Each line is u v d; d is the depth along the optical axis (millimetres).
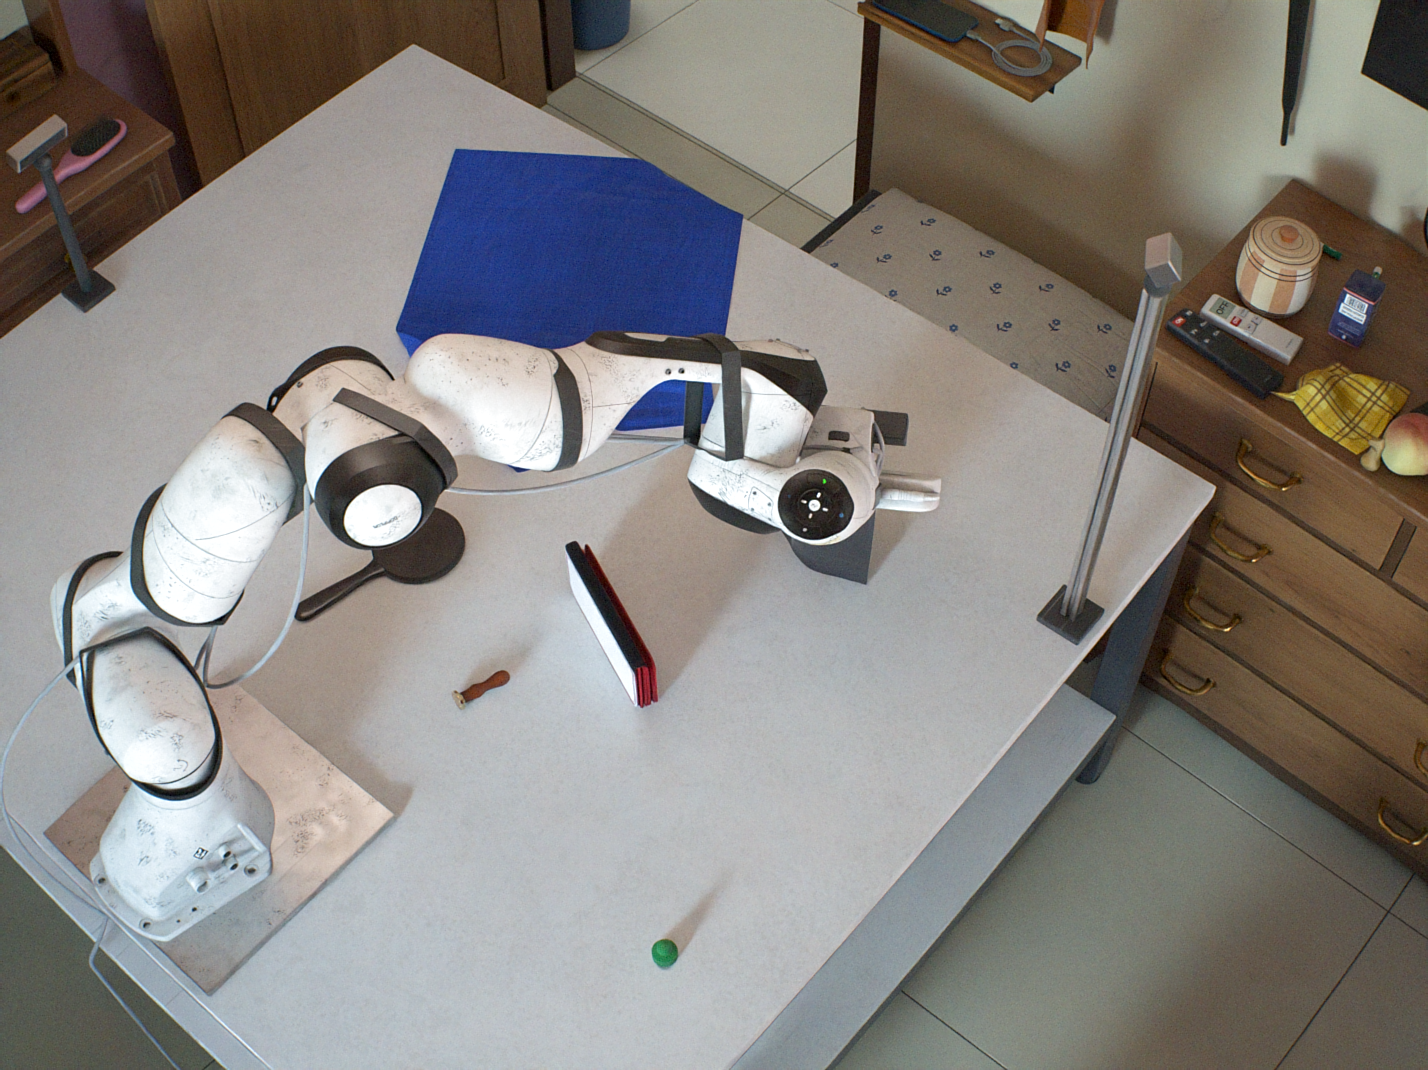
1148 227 2777
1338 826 2708
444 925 1824
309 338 2342
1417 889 2632
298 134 2606
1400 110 2267
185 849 1763
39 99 2677
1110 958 2578
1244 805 2736
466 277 2408
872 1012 2289
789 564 2114
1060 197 2878
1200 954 2578
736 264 2424
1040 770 2515
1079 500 2174
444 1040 1743
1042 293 2801
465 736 1967
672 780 1935
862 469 1763
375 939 1813
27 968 2543
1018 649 2040
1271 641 2504
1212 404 2286
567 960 1802
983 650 2039
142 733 1519
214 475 1473
